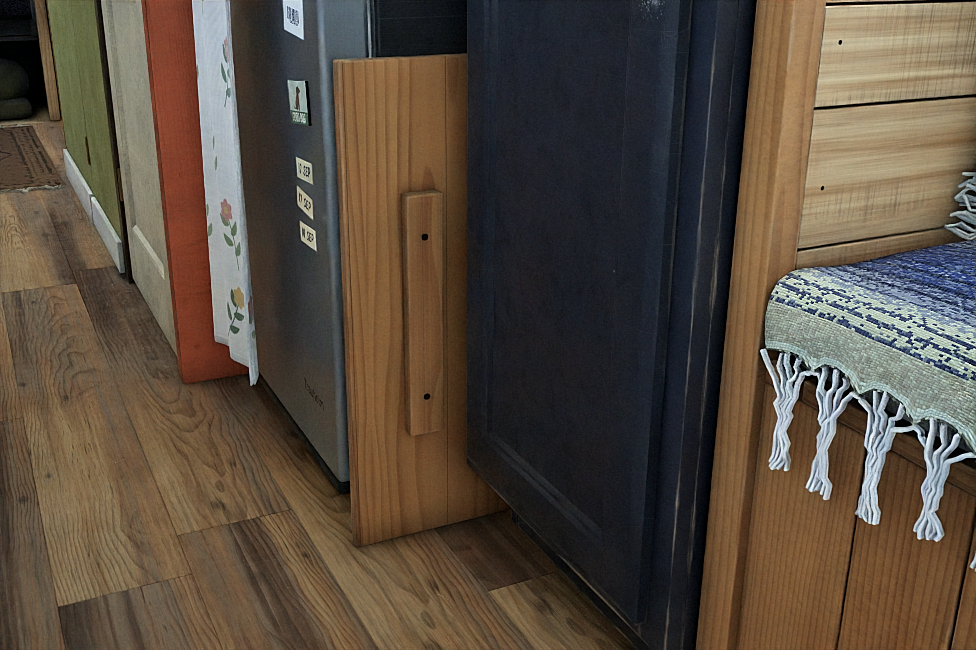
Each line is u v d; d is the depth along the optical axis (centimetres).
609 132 89.5
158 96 162.2
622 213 88.0
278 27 125.7
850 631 79.4
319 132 117.2
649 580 96.4
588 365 98.6
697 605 96.0
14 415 167.0
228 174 136.5
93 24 218.0
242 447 157.3
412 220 118.9
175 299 173.5
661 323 87.3
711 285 84.5
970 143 86.0
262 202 145.5
